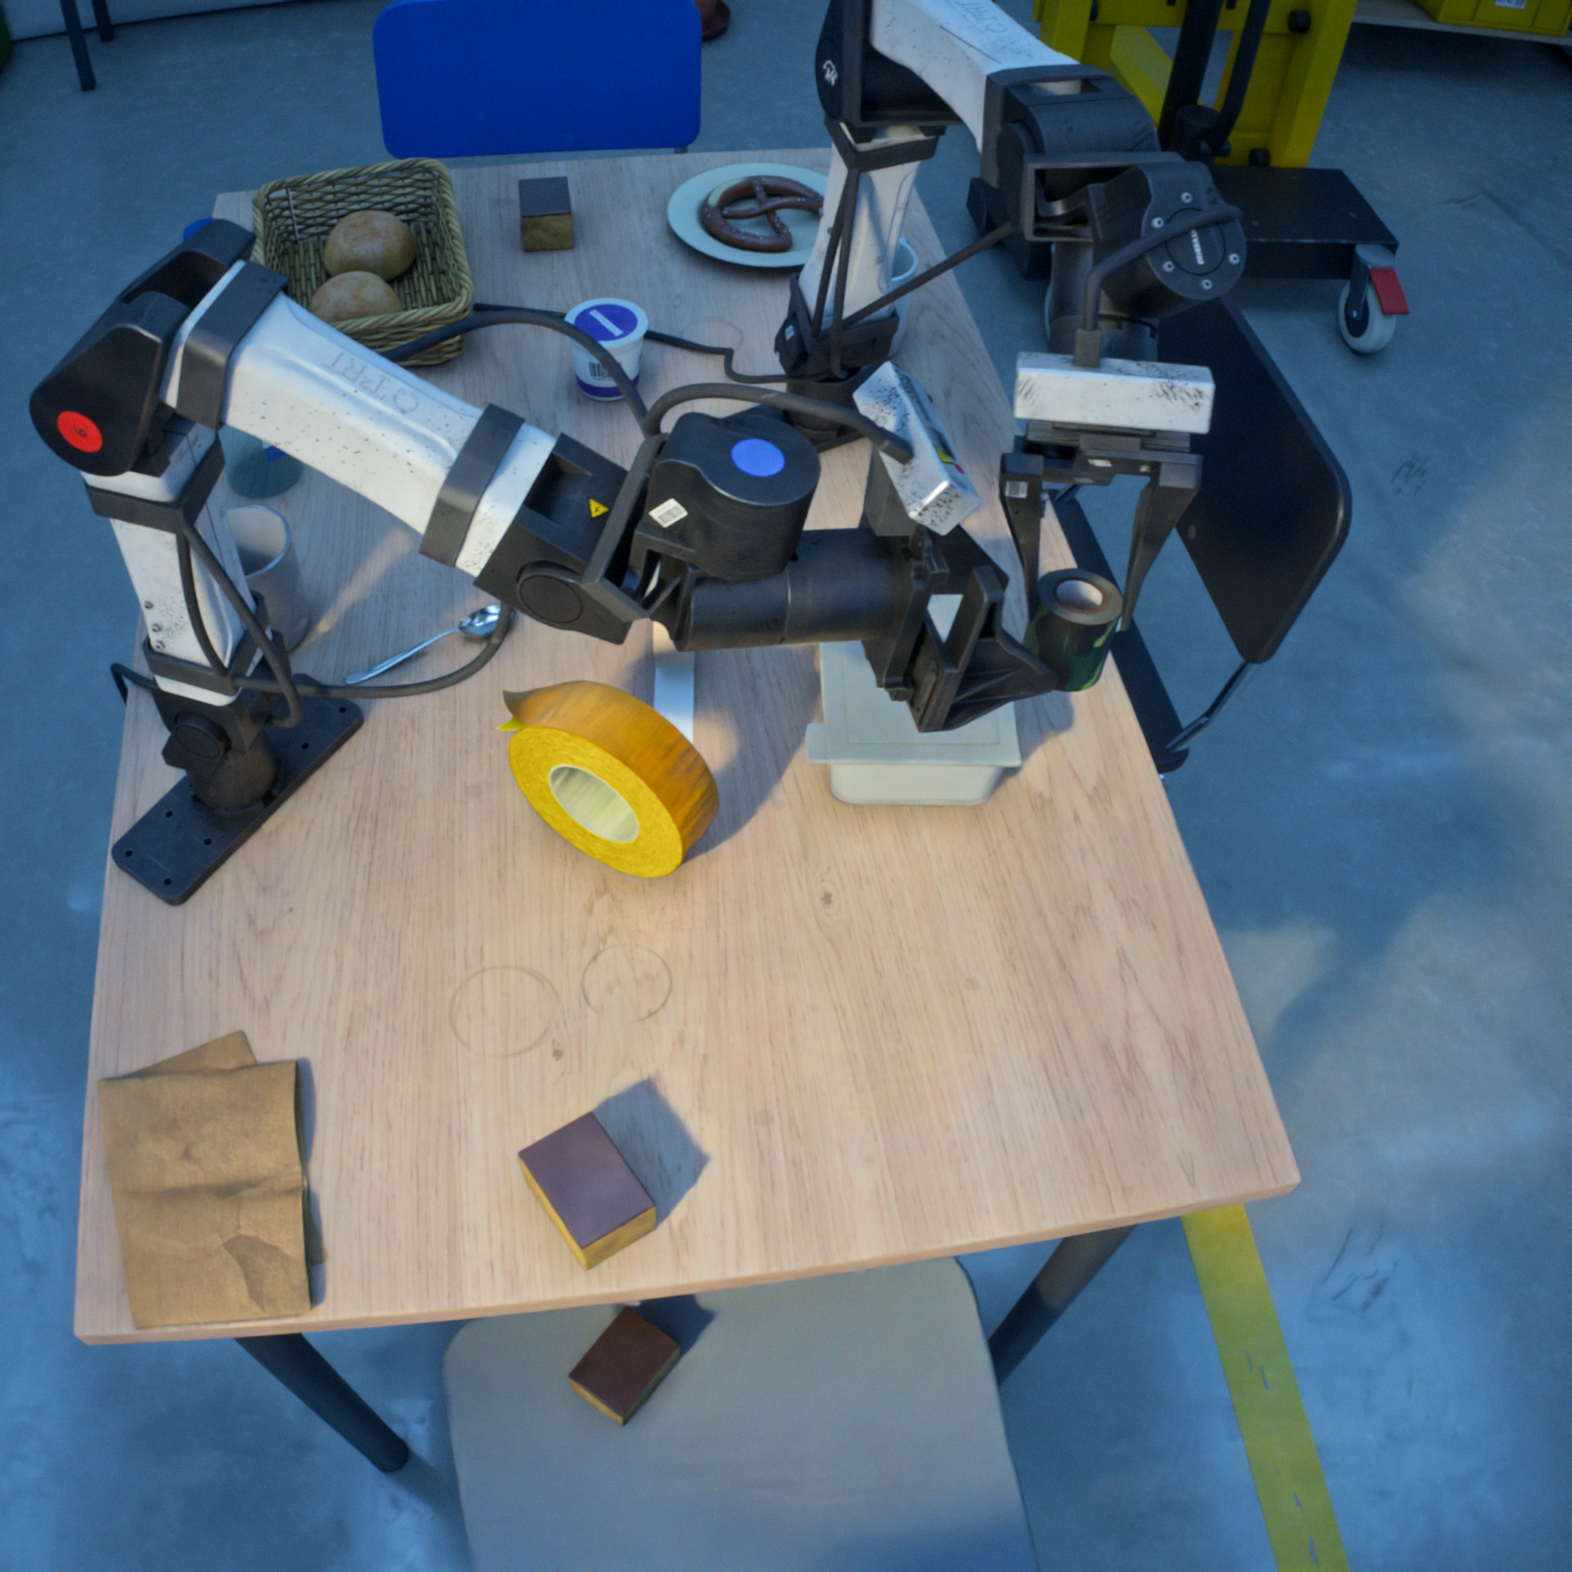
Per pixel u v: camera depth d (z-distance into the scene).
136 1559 1.319
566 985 0.932
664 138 1.814
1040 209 0.713
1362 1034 1.750
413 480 0.675
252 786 0.970
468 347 1.315
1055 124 0.701
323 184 1.374
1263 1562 1.367
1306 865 1.900
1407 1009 1.773
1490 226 2.940
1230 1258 1.573
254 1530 1.350
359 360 0.667
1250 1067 0.914
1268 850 1.913
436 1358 1.476
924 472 0.643
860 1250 0.835
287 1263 0.799
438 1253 0.822
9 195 2.779
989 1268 1.563
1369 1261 1.572
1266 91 2.619
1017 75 0.726
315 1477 1.389
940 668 0.720
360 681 1.072
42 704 1.973
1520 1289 1.548
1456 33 3.591
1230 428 1.322
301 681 1.057
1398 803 1.969
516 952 0.945
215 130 2.928
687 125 1.804
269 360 0.645
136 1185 0.824
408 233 1.354
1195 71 2.463
